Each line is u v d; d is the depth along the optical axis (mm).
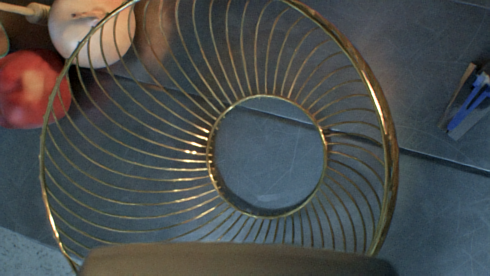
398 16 482
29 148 628
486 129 466
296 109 521
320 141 516
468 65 465
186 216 569
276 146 530
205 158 556
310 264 110
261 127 534
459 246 482
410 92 484
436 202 485
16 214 643
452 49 469
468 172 474
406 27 480
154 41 563
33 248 1776
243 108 540
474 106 461
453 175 478
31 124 554
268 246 117
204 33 545
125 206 592
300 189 526
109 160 593
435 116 479
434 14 471
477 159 470
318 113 514
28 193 634
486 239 473
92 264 111
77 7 507
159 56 563
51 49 606
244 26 530
